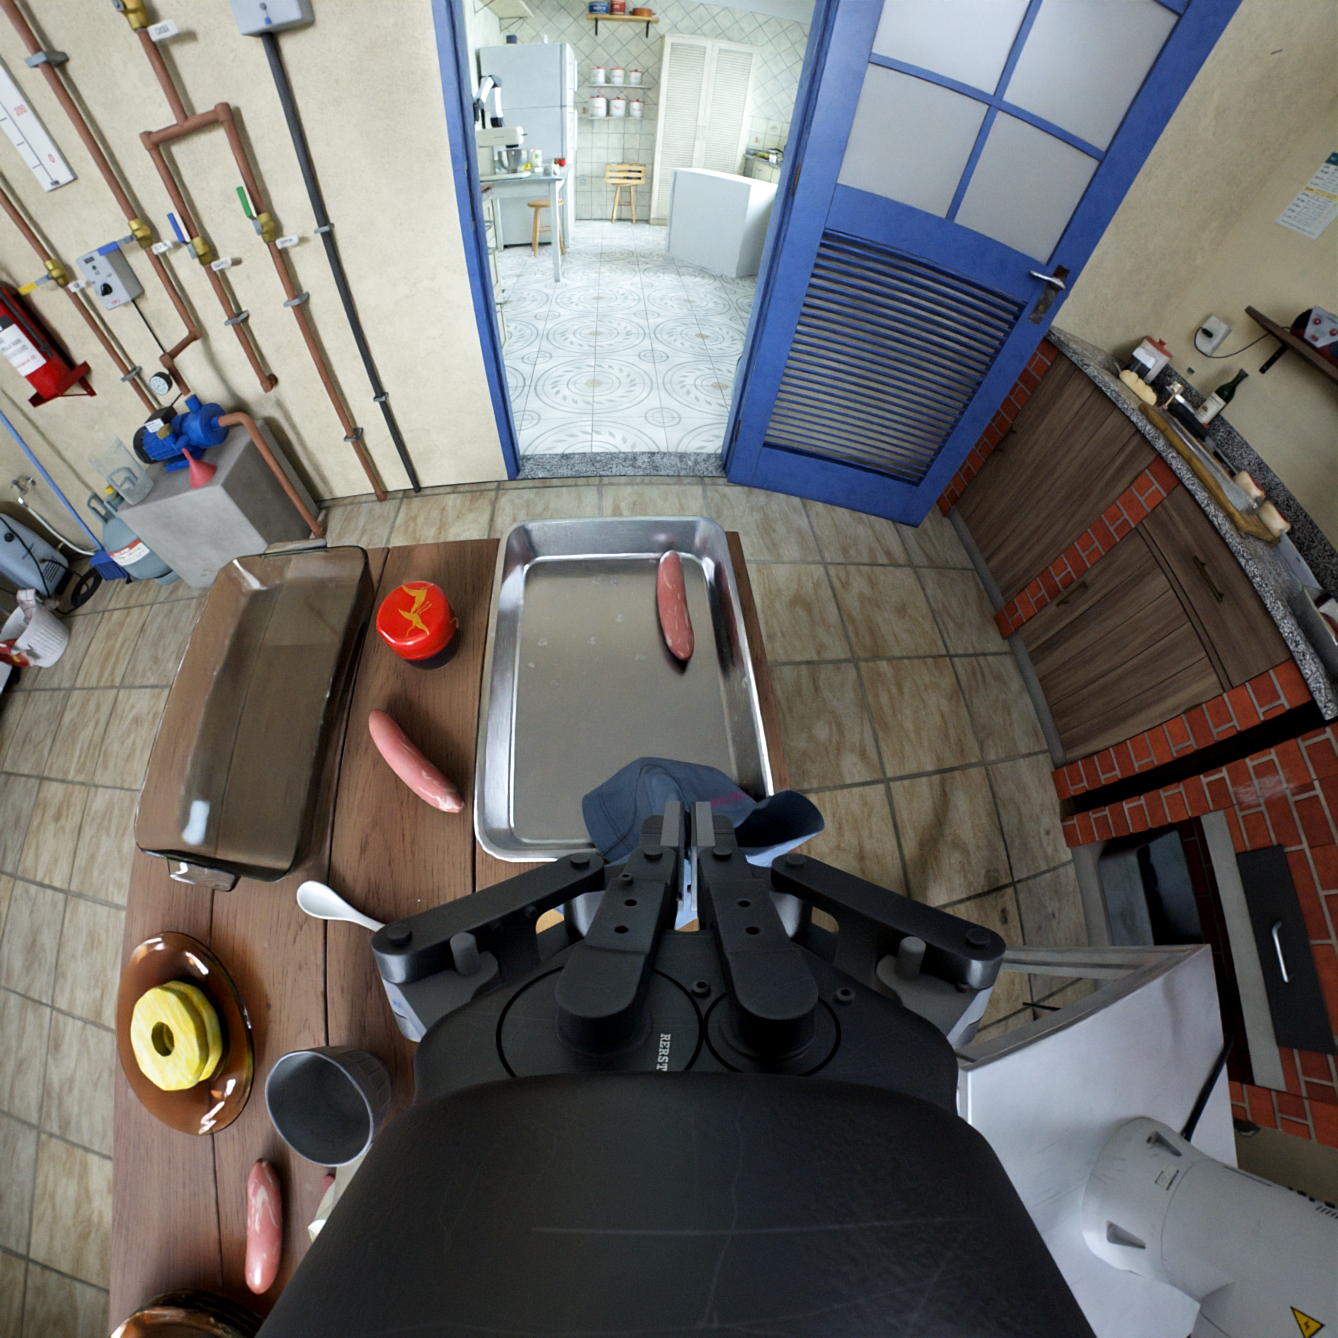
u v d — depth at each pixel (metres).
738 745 0.399
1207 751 0.986
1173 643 0.795
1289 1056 0.330
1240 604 0.604
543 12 1.802
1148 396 0.834
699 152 2.980
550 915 0.318
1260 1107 0.339
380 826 0.348
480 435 1.409
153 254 0.544
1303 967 0.362
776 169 2.636
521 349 2.102
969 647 1.429
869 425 1.487
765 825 0.230
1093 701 1.066
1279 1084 0.326
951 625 1.465
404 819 0.354
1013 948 0.617
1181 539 0.744
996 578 1.468
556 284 2.621
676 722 0.416
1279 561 0.594
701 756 0.403
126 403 0.874
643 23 1.973
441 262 0.879
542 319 2.304
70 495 1.052
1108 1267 0.140
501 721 0.380
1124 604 0.945
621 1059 0.052
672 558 0.468
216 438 0.946
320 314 0.907
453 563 0.482
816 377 1.313
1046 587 1.235
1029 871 1.076
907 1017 0.055
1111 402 0.867
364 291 0.891
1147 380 0.989
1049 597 1.226
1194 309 0.775
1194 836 0.945
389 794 0.362
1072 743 1.142
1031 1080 0.248
